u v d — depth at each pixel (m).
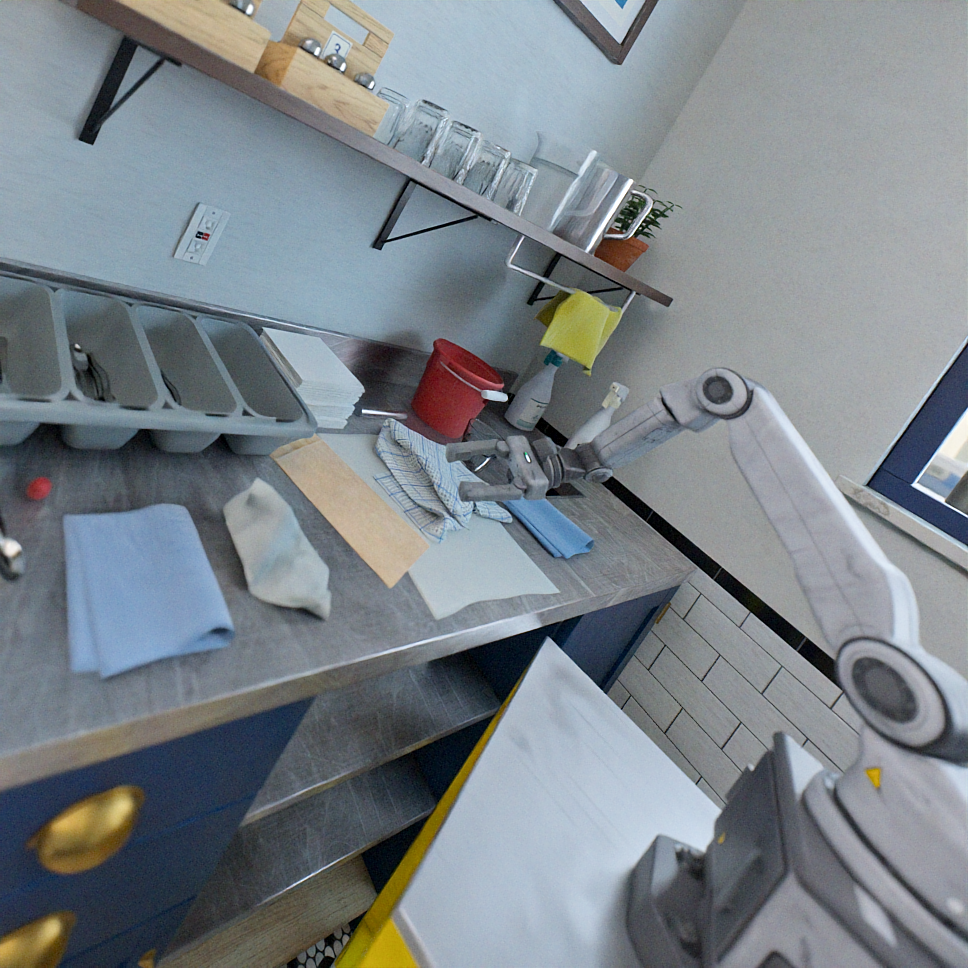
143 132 0.862
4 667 0.423
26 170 0.800
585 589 0.908
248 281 1.066
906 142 1.203
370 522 0.797
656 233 1.539
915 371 1.089
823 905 0.422
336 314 1.215
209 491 0.707
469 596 0.754
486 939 0.467
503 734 0.662
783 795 0.504
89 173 0.845
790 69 1.415
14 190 0.802
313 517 0.756
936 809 0.438
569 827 0.593
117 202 0.883
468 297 1.426
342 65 0.780
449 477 1.004
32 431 0.661
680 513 1.303
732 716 1.133
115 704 0.435
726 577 1.206
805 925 0.428
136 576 0.541
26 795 0.411
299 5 0.764
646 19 1.323
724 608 1.193
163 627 0.504
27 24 0.735
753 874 0.477
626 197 1.234
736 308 1.344
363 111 0.811
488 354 1.570
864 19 1.329
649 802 0.670
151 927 0.586
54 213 0.842
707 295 1.399
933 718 0.457
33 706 0.409
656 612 1.182
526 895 0.513
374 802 0.949
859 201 1.232
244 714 0.507
